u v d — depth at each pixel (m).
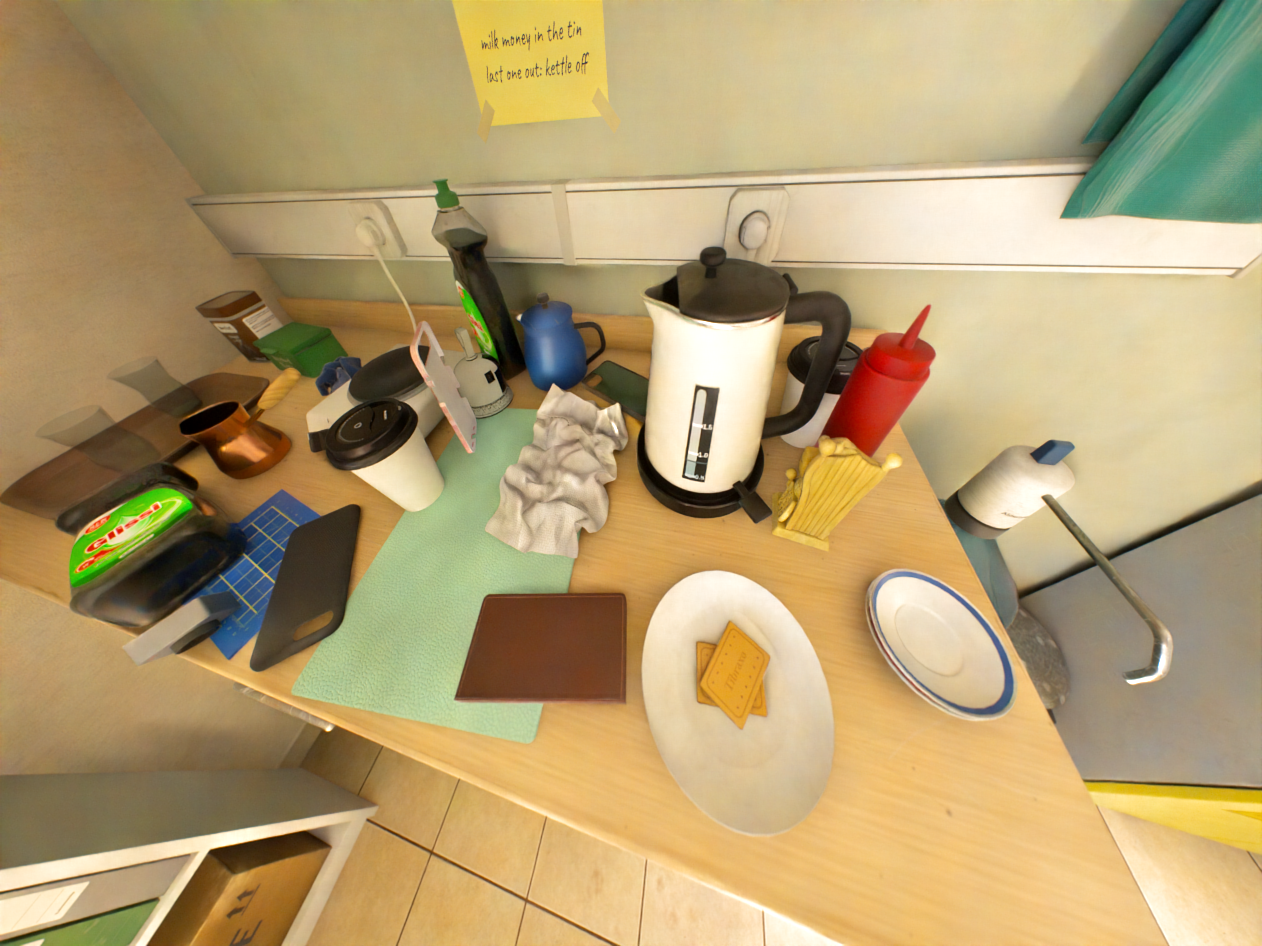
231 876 0.590
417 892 0.772
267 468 0.468
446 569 0.347
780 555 0.336
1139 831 0.757
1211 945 0.656
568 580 0.330
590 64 0.391
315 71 0.467
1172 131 0.272
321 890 0.738
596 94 0.407
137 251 0.582
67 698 0.560
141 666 0.636
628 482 0.412
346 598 0.331
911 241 0.400
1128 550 0.688
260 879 0.628
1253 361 0.428
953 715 0.233
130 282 0.578
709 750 0.238
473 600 0.323
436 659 0.291
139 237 0.583
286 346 0.597
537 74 0.408
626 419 0.492
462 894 0.765
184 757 0.708
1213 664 0.547
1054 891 0.191
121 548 0.324
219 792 0.667
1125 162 0.287
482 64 0.415
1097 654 0.694
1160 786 0.590
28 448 0.504
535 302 0.636
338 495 0.432
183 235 0.632
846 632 0.286
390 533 0.387
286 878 0.675
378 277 0.689
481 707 0.265
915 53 0.329
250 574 0.360
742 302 0.240
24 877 0.378
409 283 0.680
